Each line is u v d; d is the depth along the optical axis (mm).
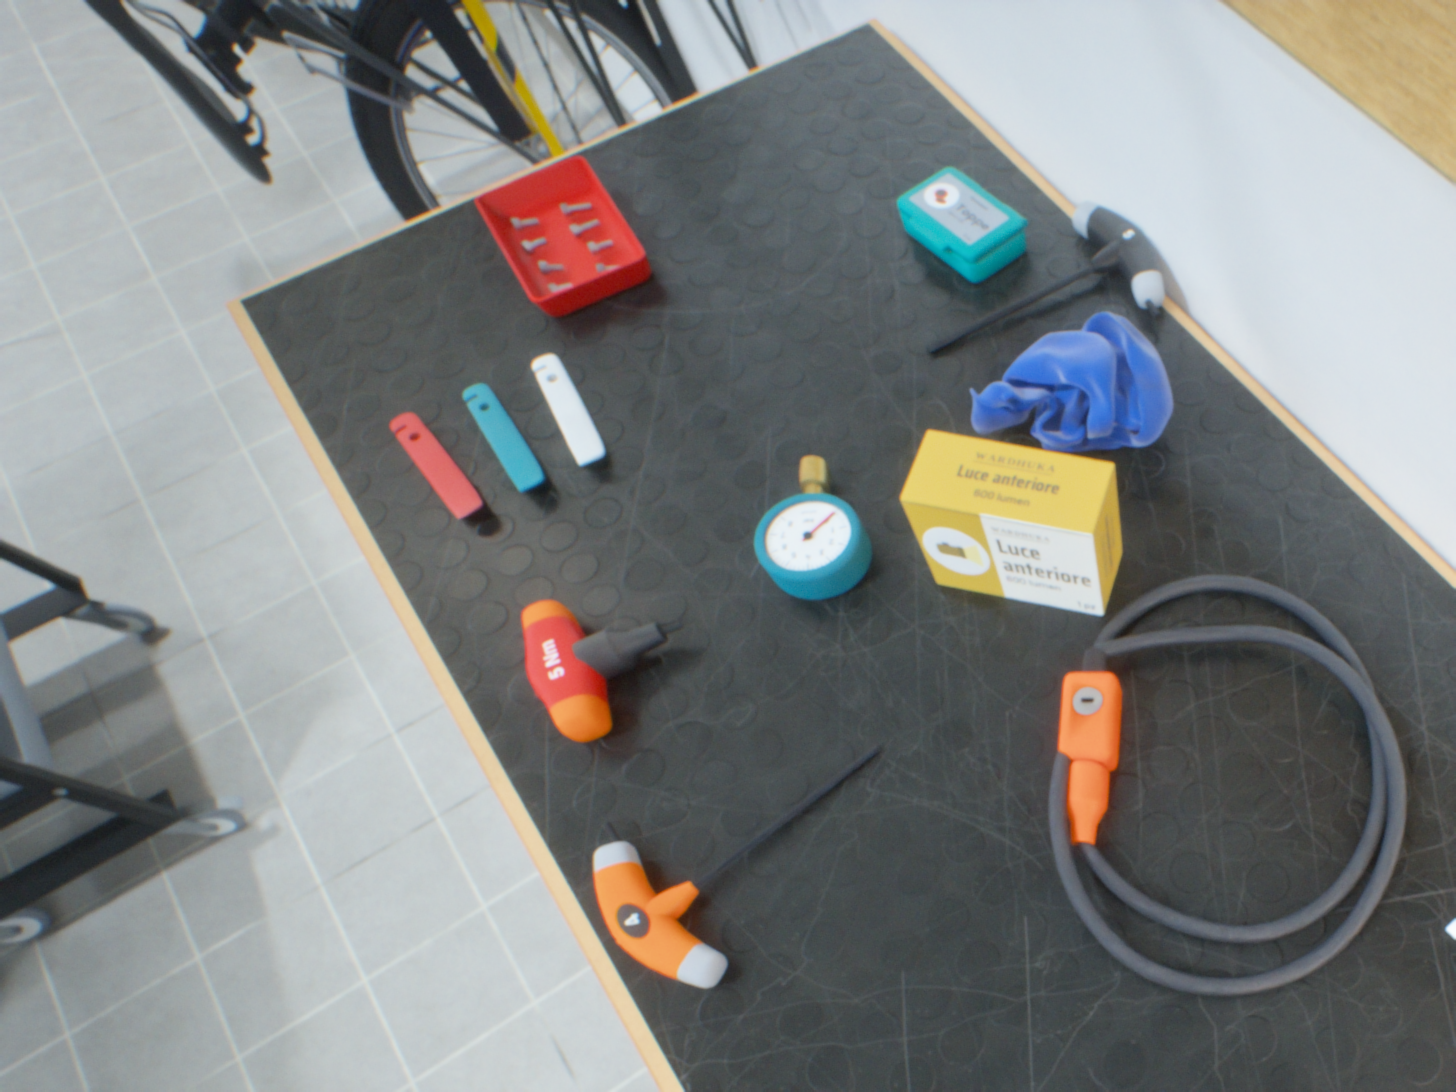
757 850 456
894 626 502
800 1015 428
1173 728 481
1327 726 481
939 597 509
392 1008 1317
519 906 1371
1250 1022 427
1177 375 566
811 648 497
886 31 688
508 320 581
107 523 1613
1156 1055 422
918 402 558
